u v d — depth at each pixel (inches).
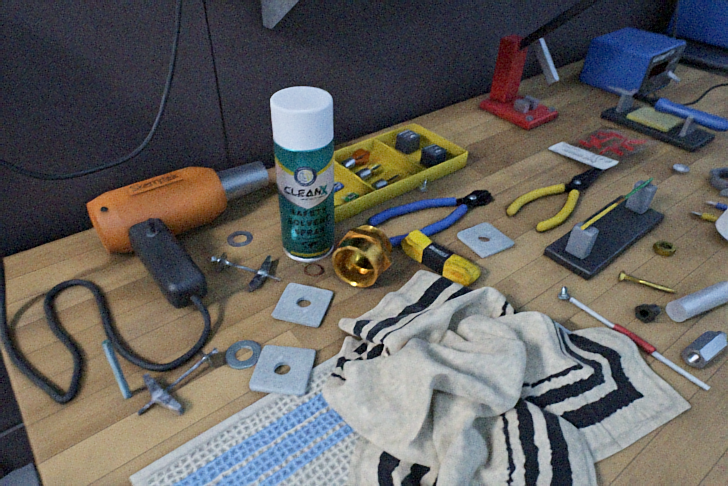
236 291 21.94
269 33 26.86
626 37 39.33
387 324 18.84
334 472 15.83
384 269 22.12
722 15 46.13
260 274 22.26
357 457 16.10
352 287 22.31
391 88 34.27
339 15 28.93
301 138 19.60
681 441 17.14
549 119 35.29
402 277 22.89
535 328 19.08
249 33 26.18
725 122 31.43
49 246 23.93
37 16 20.54
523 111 35.09
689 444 17.07
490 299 20.54
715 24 46.75
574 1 42.07
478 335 18.51
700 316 21.55
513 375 16.82
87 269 22.79
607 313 21.52
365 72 32.18
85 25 21.65
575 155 31.14
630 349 19.10
